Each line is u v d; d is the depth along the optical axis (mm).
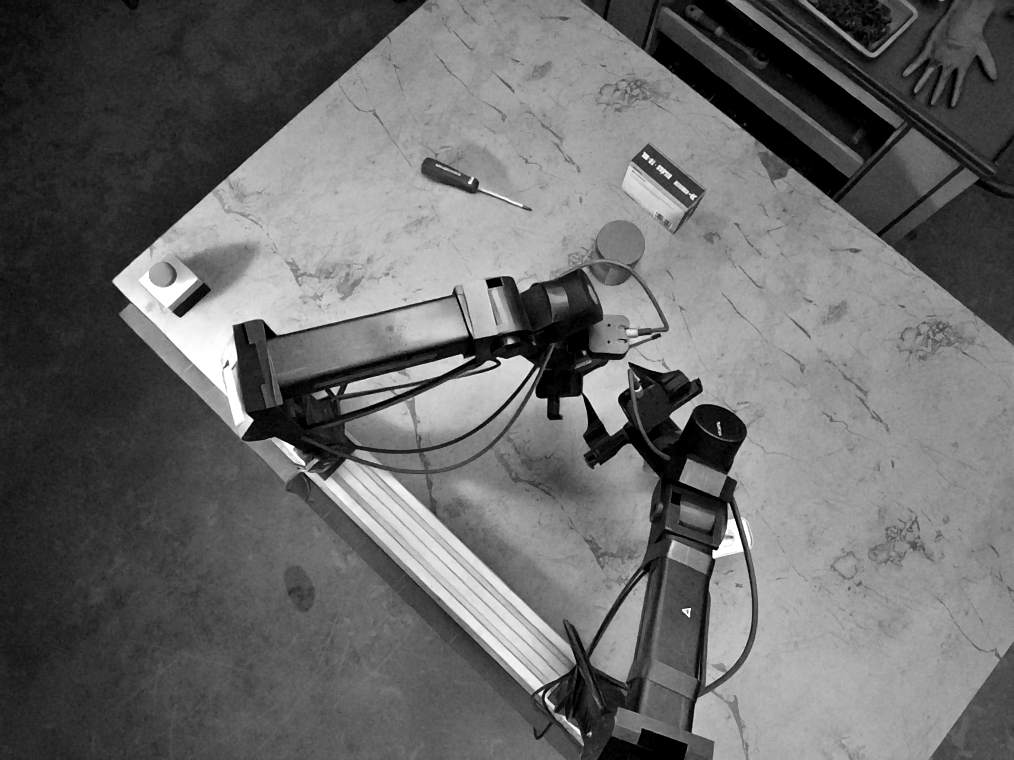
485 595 1037
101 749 1804
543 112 1257
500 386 1147
